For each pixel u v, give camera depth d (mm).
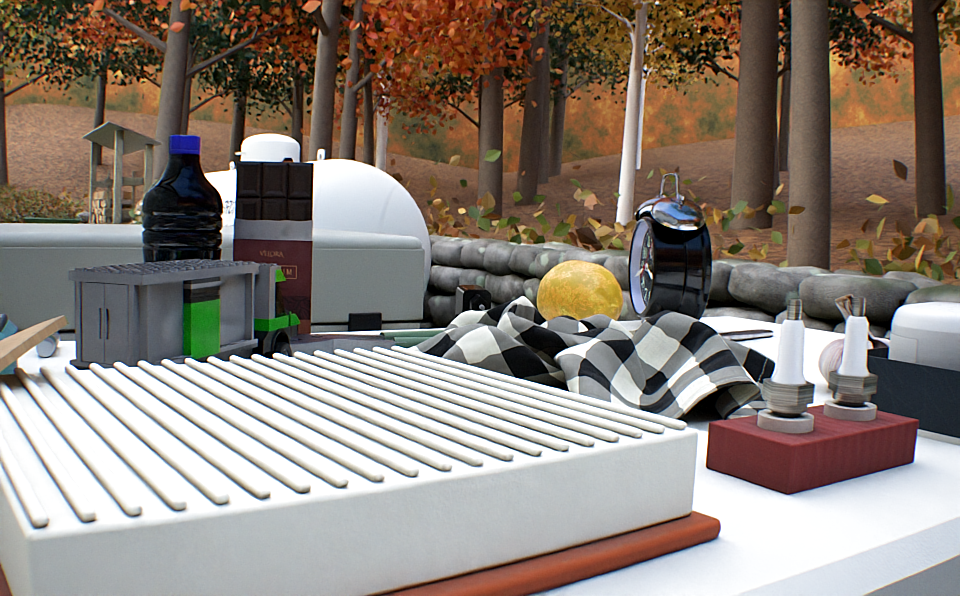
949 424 453
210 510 208
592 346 547
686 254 877
